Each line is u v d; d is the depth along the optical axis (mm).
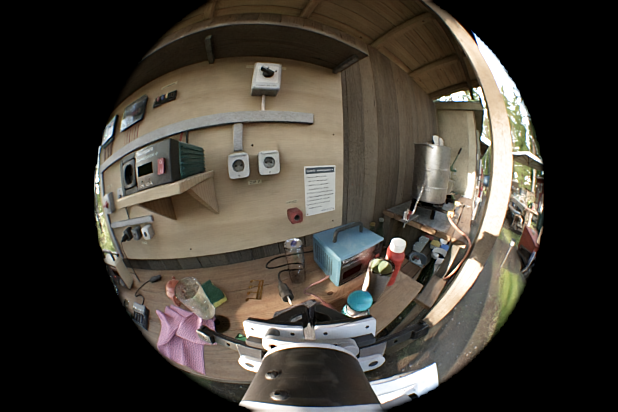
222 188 409
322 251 441
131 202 80
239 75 320
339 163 616
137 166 88
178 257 340
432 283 488
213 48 172
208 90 283
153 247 261
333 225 684
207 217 397
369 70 613
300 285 407
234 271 433
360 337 59
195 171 248
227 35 142
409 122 911
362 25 393
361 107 650
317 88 476
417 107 958
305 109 481
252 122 397
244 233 481
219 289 308
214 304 251
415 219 691
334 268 385
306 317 108
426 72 703
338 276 376
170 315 121
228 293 325
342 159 619
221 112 340
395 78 739
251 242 502
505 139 83
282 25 174
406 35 375
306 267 496
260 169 415
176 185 142
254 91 339
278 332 59
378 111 716
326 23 402
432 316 275
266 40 234
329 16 332
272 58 348
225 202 424
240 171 390
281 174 504
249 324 60
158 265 293
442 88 909
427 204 747
